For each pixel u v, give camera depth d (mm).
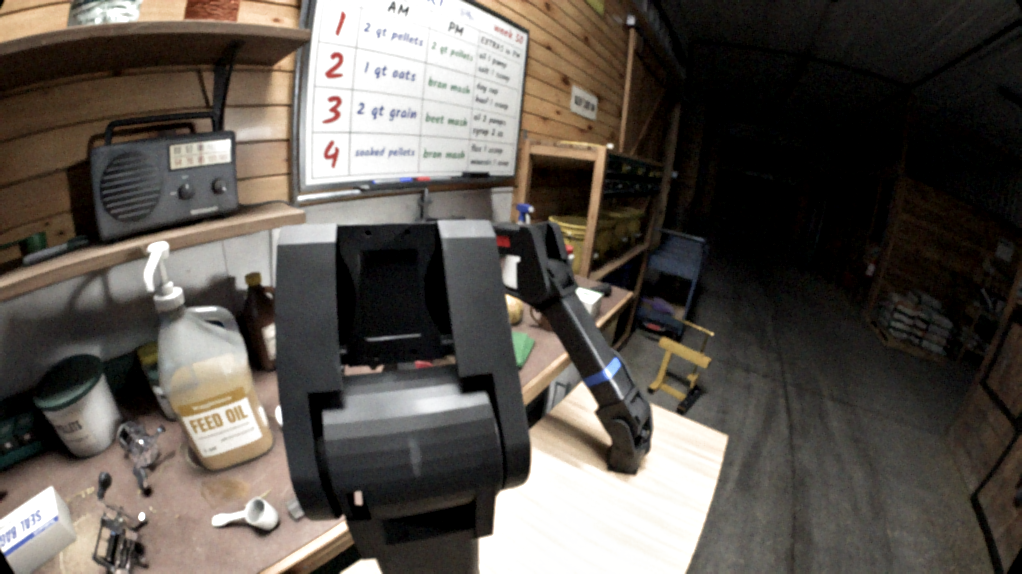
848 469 1269
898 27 1442
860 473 1211
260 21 518
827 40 2501
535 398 823
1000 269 1719
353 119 809
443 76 1000
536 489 482
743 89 5755
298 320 102
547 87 1504
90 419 277
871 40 1954
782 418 1796
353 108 797
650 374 2307
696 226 9583
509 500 458
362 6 691
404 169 1004
